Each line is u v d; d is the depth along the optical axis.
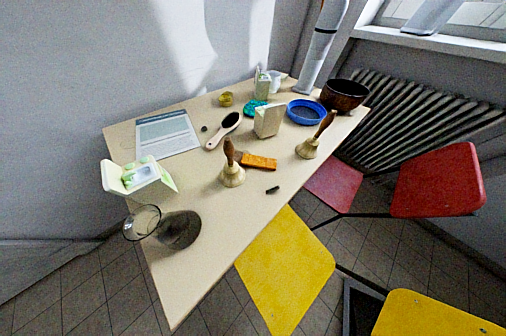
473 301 0.748
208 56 0.581
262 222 0.290
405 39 0.594
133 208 0.299
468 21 0.599
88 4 0.320
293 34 0.841
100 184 0.621
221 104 0.571
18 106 0.344
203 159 0.393
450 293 0.766
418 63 0.711
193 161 0.387
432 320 0.239
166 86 0.545
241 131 0.480
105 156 0.559
